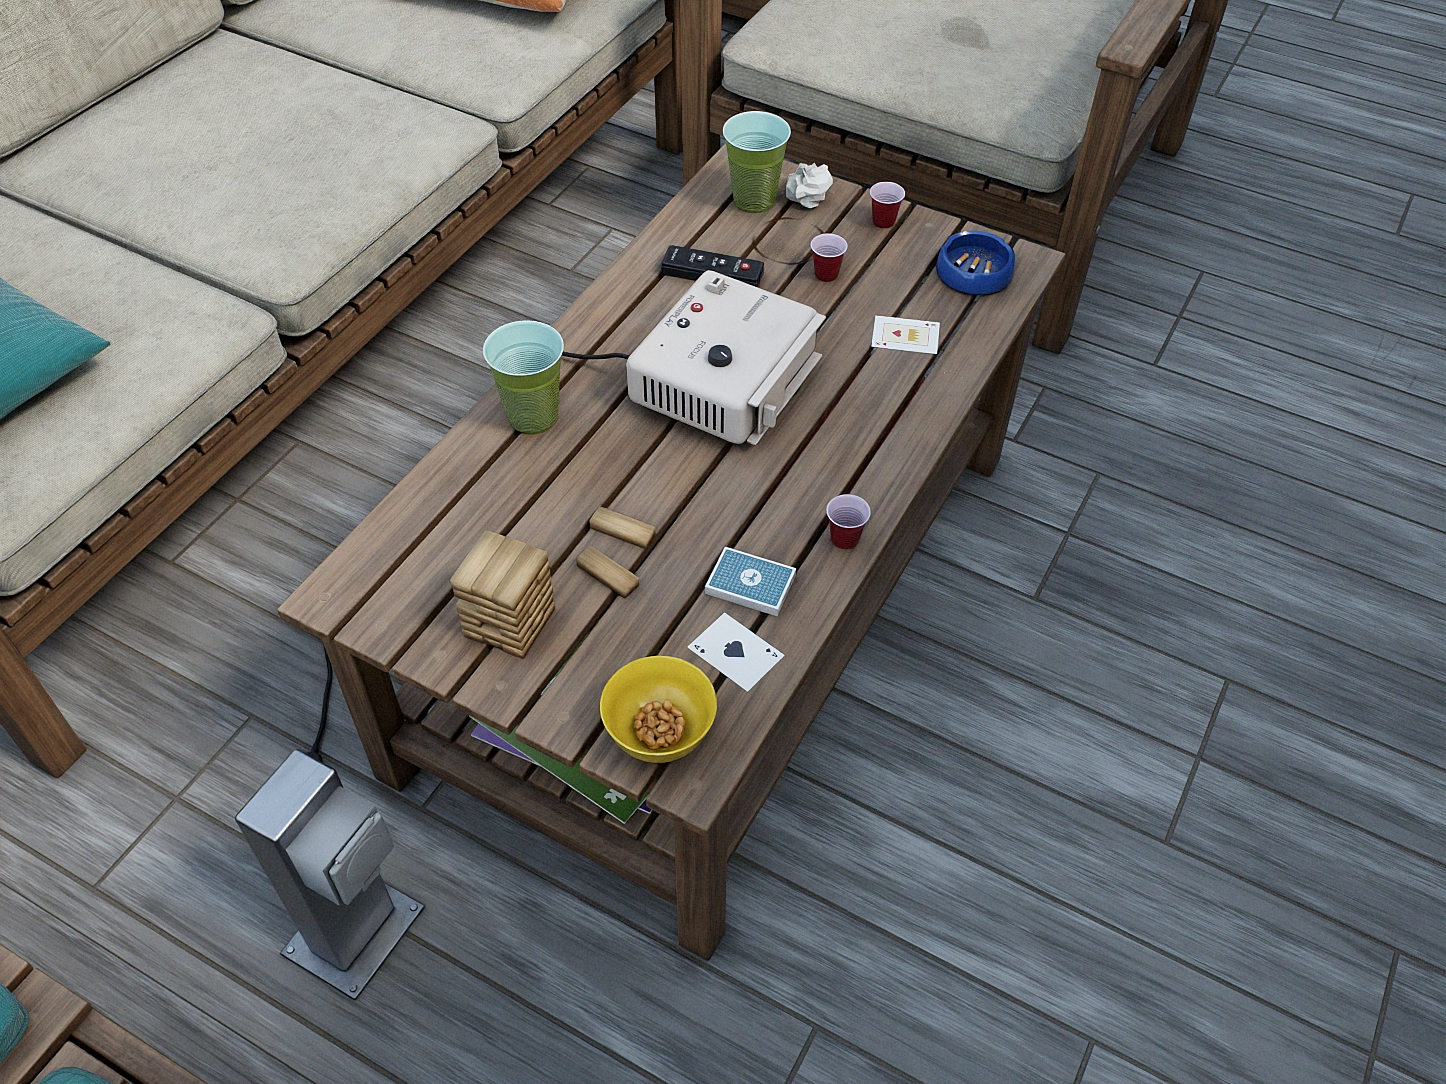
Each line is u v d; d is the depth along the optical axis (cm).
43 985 132.2
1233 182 273.9
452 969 167.2
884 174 233.0
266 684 193.8
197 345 181.4
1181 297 250.8
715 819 134.9
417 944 169.2
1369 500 218.9
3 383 165.5
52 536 164.9
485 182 217.9
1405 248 260.7
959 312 184.0
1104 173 210.9
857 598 187.4
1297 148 281.6
